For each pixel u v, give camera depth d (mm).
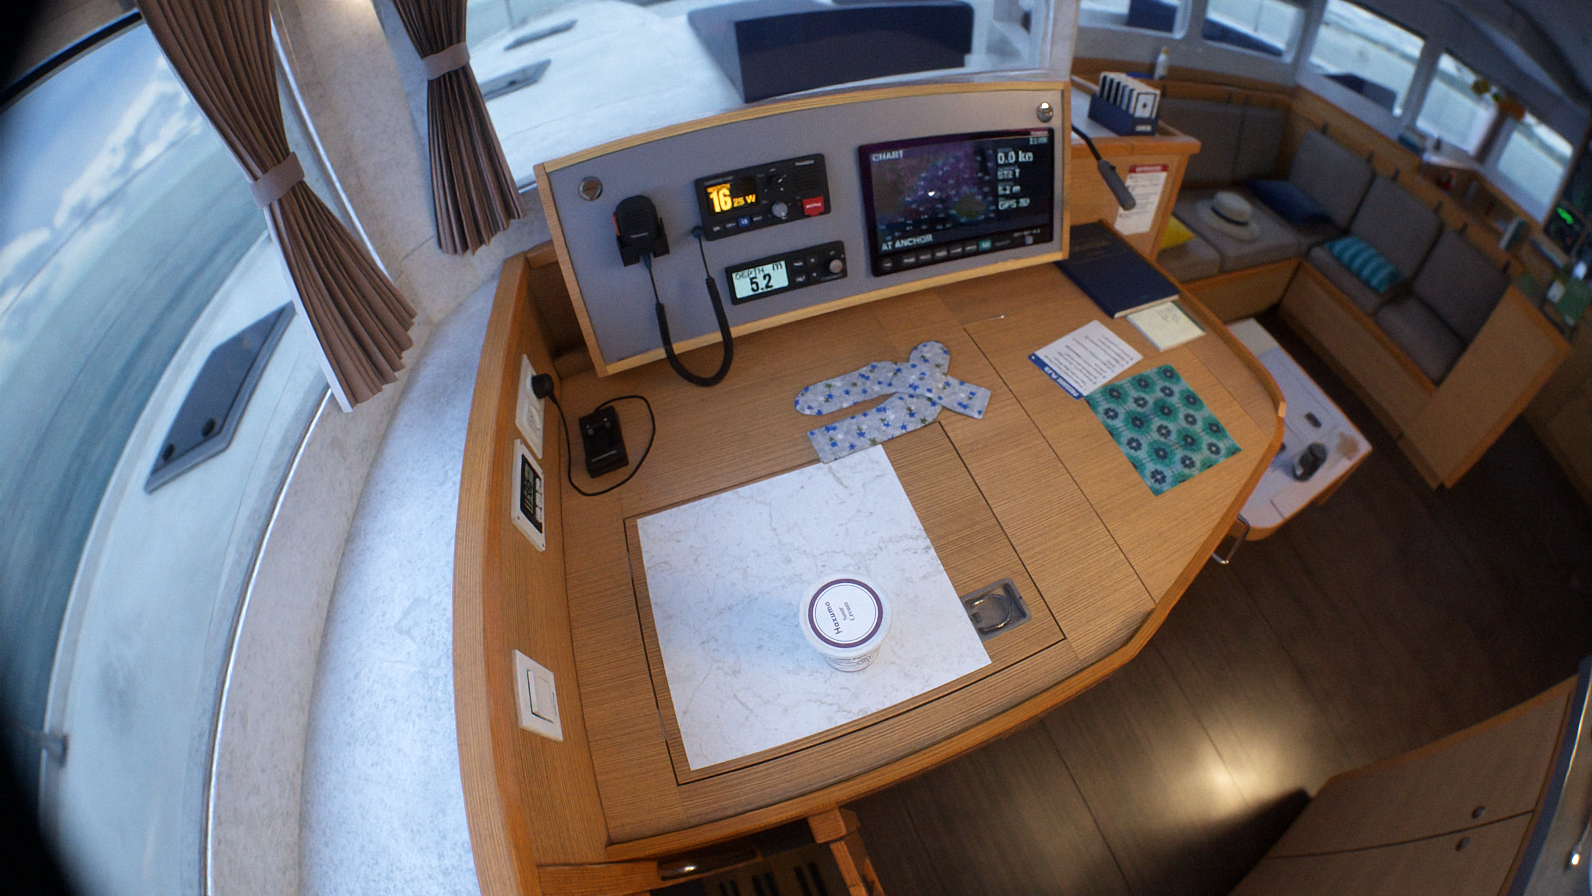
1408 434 1722
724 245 832
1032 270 1134
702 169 757
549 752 434
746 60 1222
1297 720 1151
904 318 1022
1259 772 1075
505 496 560
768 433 844
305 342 753
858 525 741
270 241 1168
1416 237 1718
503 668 398
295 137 392
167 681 272
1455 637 1204
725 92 1448
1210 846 967
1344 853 617
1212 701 1230
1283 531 1568
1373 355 1833
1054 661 616
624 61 1883
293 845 217
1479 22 1145
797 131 779
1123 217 1294
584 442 806
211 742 181
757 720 568
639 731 548
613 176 709
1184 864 948
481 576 428
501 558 501
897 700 588
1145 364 954
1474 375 1347
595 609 646
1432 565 1410
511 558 526
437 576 448
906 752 549
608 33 2463
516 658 444
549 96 1646
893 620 654
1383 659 1218
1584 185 1214
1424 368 1596
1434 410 1569
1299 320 2201
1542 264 1579
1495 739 467
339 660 366
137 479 477
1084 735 1208
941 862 1015
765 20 1172
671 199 762
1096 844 1017
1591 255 1267
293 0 285
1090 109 1256
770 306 915
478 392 583
